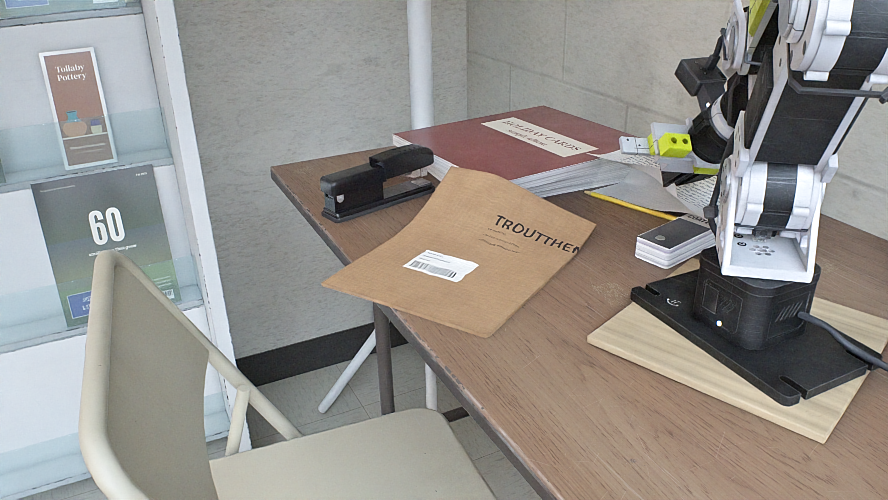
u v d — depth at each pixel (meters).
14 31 1.230
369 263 0.838
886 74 0.425
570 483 0.520
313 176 1.124
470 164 1.004
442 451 1.009
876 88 0.863
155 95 1.384
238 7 1.501
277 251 1.765
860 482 0.511
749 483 0.515
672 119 1.197
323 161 1.189
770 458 0.538
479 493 0.935
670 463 0.536
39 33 1.250
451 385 0.648
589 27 1.339
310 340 1.906
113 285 0.818
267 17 1.537
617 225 0.935
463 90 1.829
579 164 1.002
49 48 1.266
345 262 0.879
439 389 1.864
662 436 0.564
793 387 0.596
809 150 0.564
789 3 0.428
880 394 0.604
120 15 1.303
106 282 0.758
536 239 0.876
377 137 1.770
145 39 1.336
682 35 1.134
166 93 1.217
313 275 1.838
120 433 0.612
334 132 1.712
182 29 1.467
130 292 0.848
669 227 0.863
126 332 0.782
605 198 1.008
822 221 0.936
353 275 0.813
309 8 1.570
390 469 0.978
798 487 0.510
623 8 1.243
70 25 1.268
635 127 1.285
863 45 0.404
